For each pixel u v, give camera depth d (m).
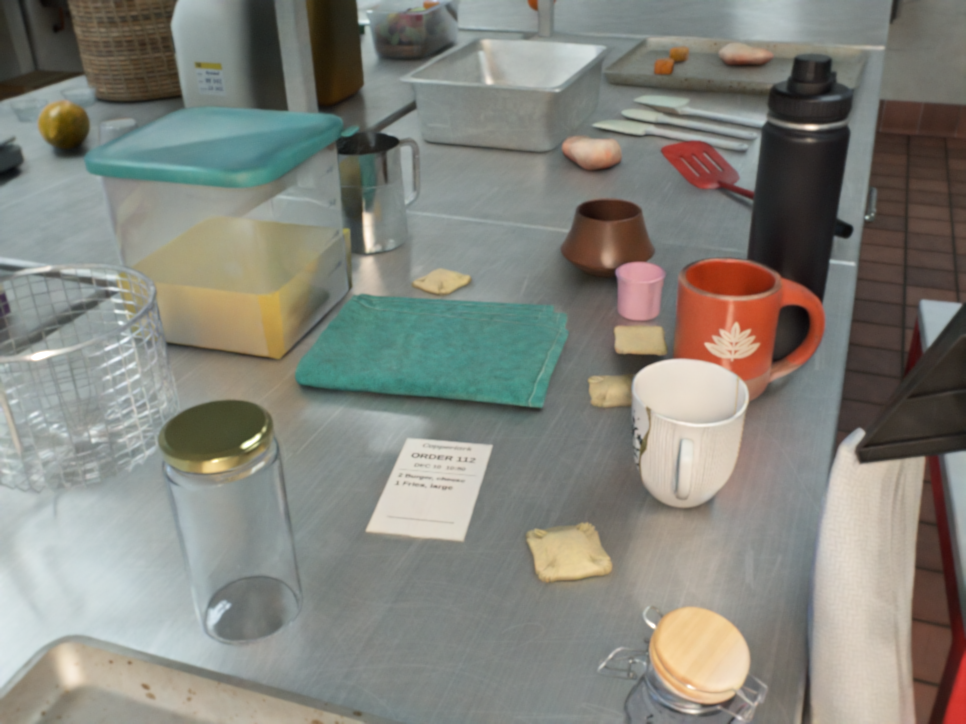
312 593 0.646
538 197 1.293
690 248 1.131
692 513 0.708
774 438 0.789
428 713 0.557
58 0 4.467
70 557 0.684
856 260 1.092
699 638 0.480
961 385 0.494
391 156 1.102
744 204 1.250
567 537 0.665
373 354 0.896
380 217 1.122
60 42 4.672
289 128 0.944
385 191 1.113
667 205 1.254
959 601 0.603
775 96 0.801
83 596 0.649
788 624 0.610
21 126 1.666
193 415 0.574
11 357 0.677
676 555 0.669
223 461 0.539
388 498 0.731
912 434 0.518
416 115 1.660
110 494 0.747
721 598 0.631
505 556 0.672
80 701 0.569
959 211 3.622
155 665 0.561
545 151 1.466
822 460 0.760
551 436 0.800
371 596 0.642
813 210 0.822
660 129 1.521
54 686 0.573
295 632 0.615
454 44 2.159
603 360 0.907
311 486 0.749
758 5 2.476
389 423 0.823
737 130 1.508
